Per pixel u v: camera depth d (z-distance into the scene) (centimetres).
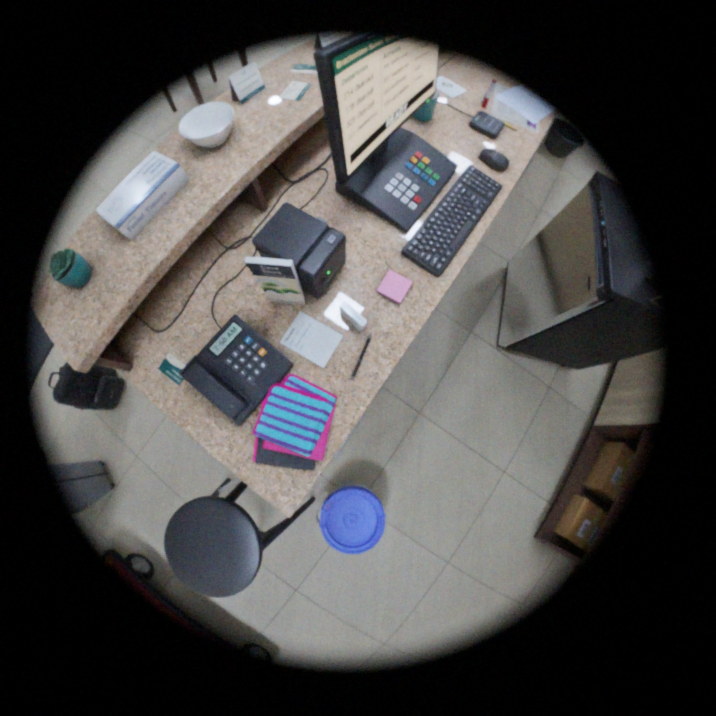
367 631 133.4
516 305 149.1
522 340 144.9
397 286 78.2
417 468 153.3
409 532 145.8
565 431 157.3
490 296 175.7
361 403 72.2
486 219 84.6
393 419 159.0
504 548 143.3
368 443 156.1
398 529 146.2
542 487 150.4
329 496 128.8
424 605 136.7
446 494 150.2
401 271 80.3
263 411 69.5
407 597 137.9
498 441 156.4
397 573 140.9
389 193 81.8
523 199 193.1
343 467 153.3
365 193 80.6
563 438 156.5
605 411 144.5
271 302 78.1
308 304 78.0
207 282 79.4
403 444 156.0
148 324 76.6
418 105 73.3
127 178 59.2
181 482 150.4
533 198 193.7
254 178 69.2
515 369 165.5
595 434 145.3
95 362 61.1
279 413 69.0
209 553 78.1
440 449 155.5
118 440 154.8
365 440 156.4
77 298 58.2
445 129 93.2
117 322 58.8
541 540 130.1
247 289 78.9
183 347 75.2
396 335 76.2
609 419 138.0
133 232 60.5
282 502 66.9
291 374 73.4
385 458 154.4
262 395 70.3
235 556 78.0
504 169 87.6
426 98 74.3
